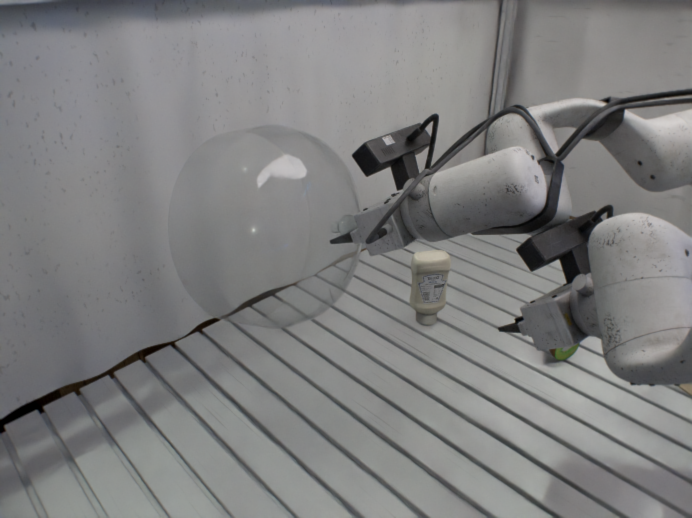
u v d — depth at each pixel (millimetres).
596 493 657
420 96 1229
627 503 643
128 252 840
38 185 700
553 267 1181
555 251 521
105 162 762
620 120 539
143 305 894
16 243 713
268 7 857
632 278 395
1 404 771
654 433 743
